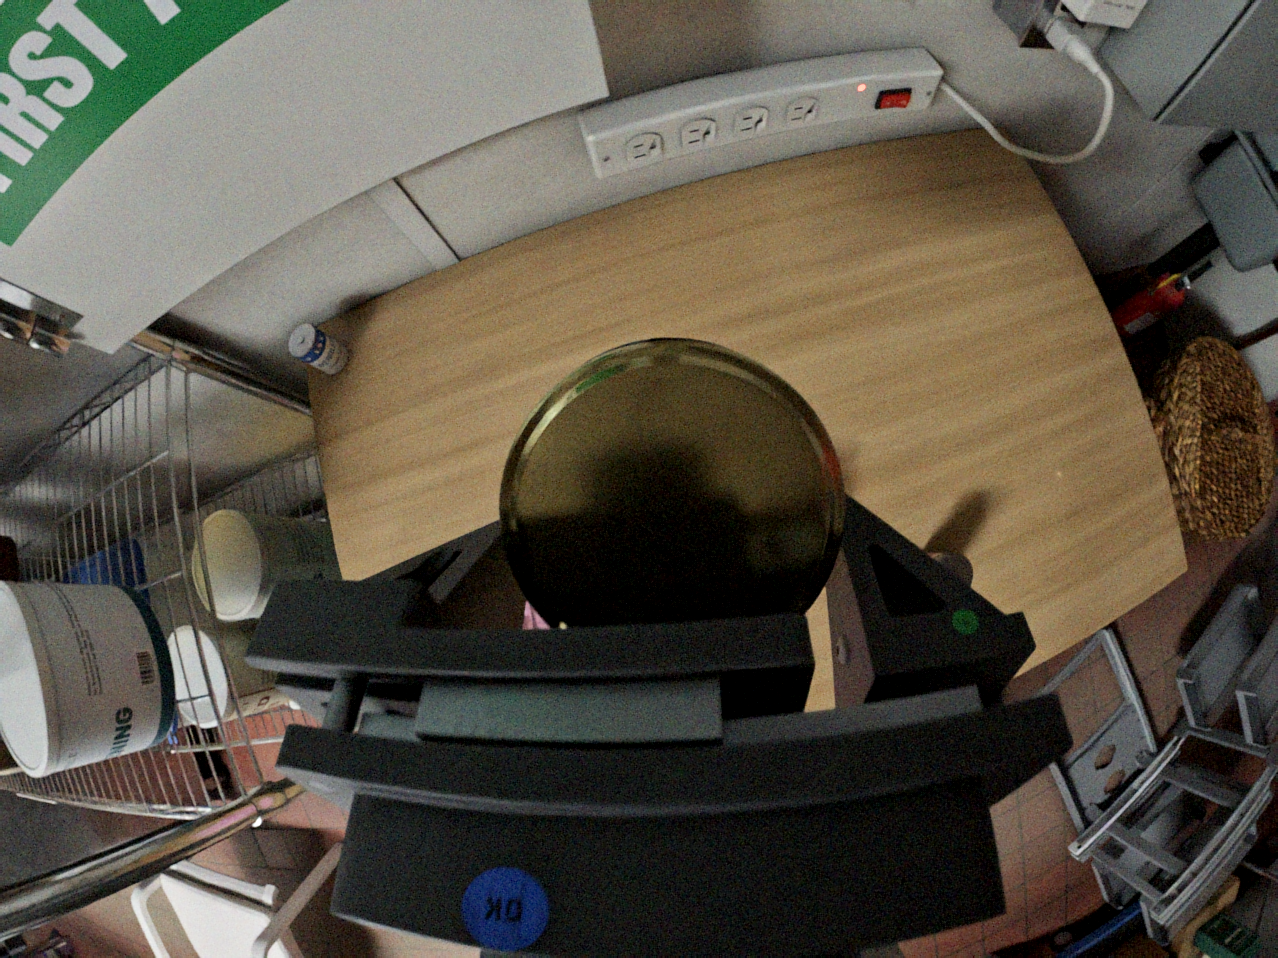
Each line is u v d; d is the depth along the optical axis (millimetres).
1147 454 418
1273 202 409
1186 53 230
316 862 1309
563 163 429
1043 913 1057
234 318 451
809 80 356
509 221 485
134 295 207
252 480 847
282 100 156
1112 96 258
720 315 480
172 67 114
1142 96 315
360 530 487
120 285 195
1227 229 539
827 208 486
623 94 368
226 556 546
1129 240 957
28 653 223
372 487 491
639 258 496
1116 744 1107
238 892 984
